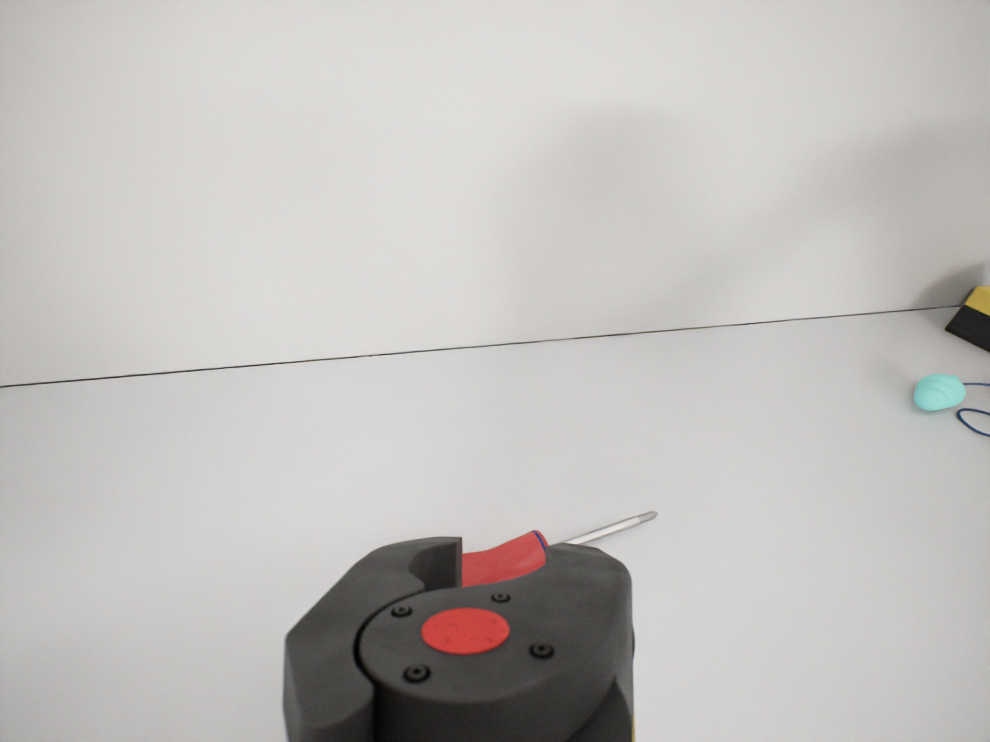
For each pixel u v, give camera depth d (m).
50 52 0.247
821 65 0.339
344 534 0.258
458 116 0.308
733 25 0.310
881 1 0.321
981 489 0.305
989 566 0.257
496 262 0.380
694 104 0.336
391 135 0.306
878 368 0.424
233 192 0.307
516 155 0.331
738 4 0.303
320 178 0.313
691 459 0.318
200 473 0.291
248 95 0.277
